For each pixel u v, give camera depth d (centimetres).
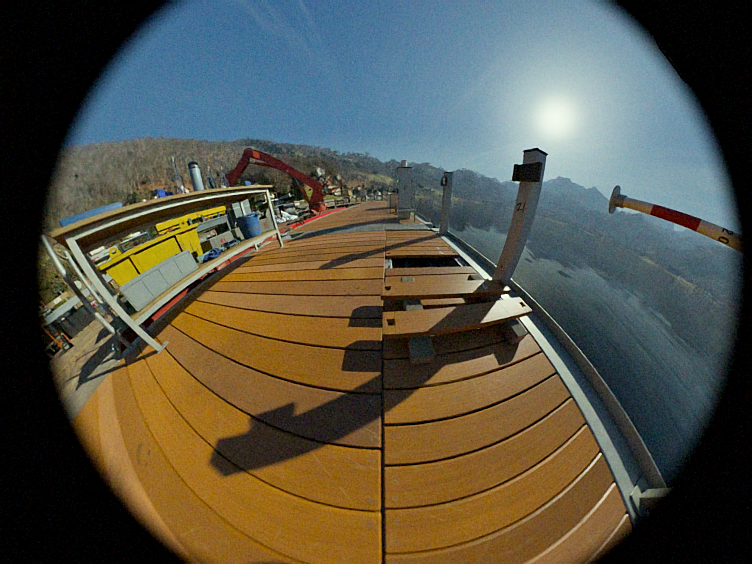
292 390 27.6
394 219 256.2
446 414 23.9
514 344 37.4
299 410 23.3
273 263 104.8
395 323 41.8
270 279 80.9
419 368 36.2
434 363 37.1
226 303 56.0
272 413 20.4
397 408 26.5
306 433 18.6
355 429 21.5
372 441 19.3
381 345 44.0
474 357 36.8
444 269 87.0
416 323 41.4
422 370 35.5
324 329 48.9
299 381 30.5
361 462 14.9
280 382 28.8
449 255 108.1
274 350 37.9
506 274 61.6
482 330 45.5
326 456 14.9
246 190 81.8
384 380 33.4
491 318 40.0
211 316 44.8
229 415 14.7
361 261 99.5
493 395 25.2
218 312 48.5
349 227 204.6
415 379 33.3
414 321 42.2
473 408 23.7
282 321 50.4
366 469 13.6
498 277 66.4
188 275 40.8
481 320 39.9
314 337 45.3
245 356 32.8
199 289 66.5
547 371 24.9
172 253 56.2
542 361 28.5
